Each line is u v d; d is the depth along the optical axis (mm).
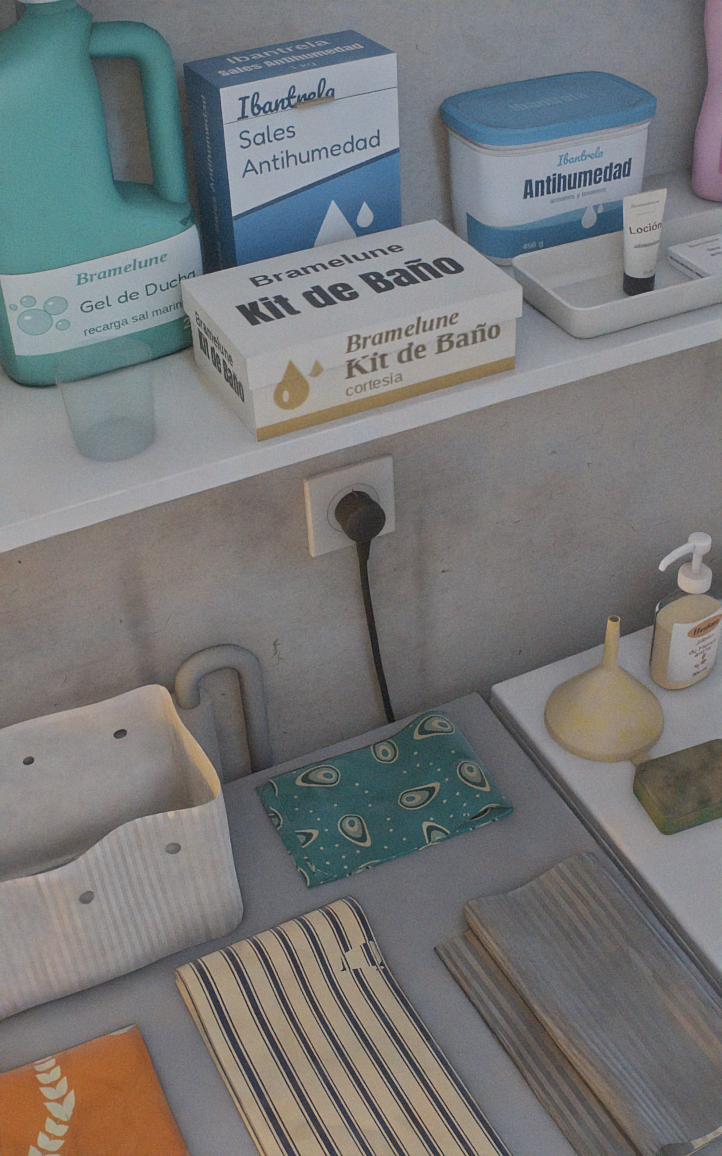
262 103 875
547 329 957
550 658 1483
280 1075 1023
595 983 1057
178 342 944
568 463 1326
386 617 1336
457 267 901
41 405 906
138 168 964
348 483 1207
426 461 1245
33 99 802
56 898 1010
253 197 911
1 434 880
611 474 1361
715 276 951
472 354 895
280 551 1230
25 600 1137
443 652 1401
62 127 818
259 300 875
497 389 909
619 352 938
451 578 1345
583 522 1383
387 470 1219
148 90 864
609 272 1013
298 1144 977
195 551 1187
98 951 1056
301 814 1230
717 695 1336
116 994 1095
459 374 899
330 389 861
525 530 1353
